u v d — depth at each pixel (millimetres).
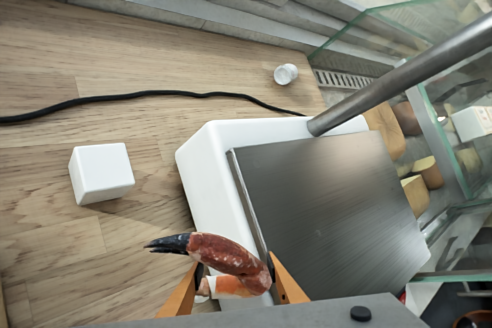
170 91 401
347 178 385
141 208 331
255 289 206
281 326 82
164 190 356
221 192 293
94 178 260
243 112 487
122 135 345
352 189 384
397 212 442
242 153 284
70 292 266
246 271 193
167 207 351
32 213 267
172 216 352
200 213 331
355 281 327
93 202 297
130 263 306
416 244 447
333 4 677
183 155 340
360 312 83
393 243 405
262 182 288
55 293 259
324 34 722
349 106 343
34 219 267
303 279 280
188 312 153
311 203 323
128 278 300
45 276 258
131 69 381
